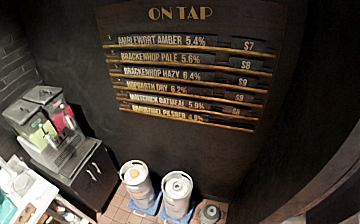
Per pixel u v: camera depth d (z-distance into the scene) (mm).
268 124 836
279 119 752
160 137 1244
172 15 662
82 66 1067
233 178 1264
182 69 801
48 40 1021
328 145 314
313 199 407
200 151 1186
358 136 215
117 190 1846
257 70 659
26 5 866
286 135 633
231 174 1238
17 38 993
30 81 1216
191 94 873
